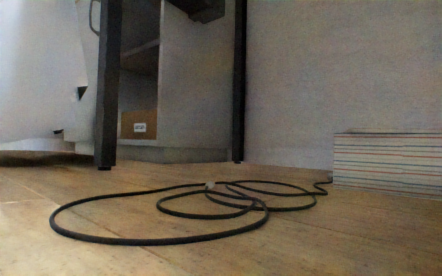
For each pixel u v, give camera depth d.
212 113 1.059
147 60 1.046
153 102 1.304
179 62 0.910
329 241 0.191
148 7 1.282
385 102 0.810
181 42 0.918
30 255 0.147
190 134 0.953
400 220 0.260
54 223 0.191
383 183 0.420
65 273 0.129
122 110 1.164
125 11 1.179
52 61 0.638
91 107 1.142
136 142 0.924
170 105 0.875
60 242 0.168
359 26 0.869
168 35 0.869
